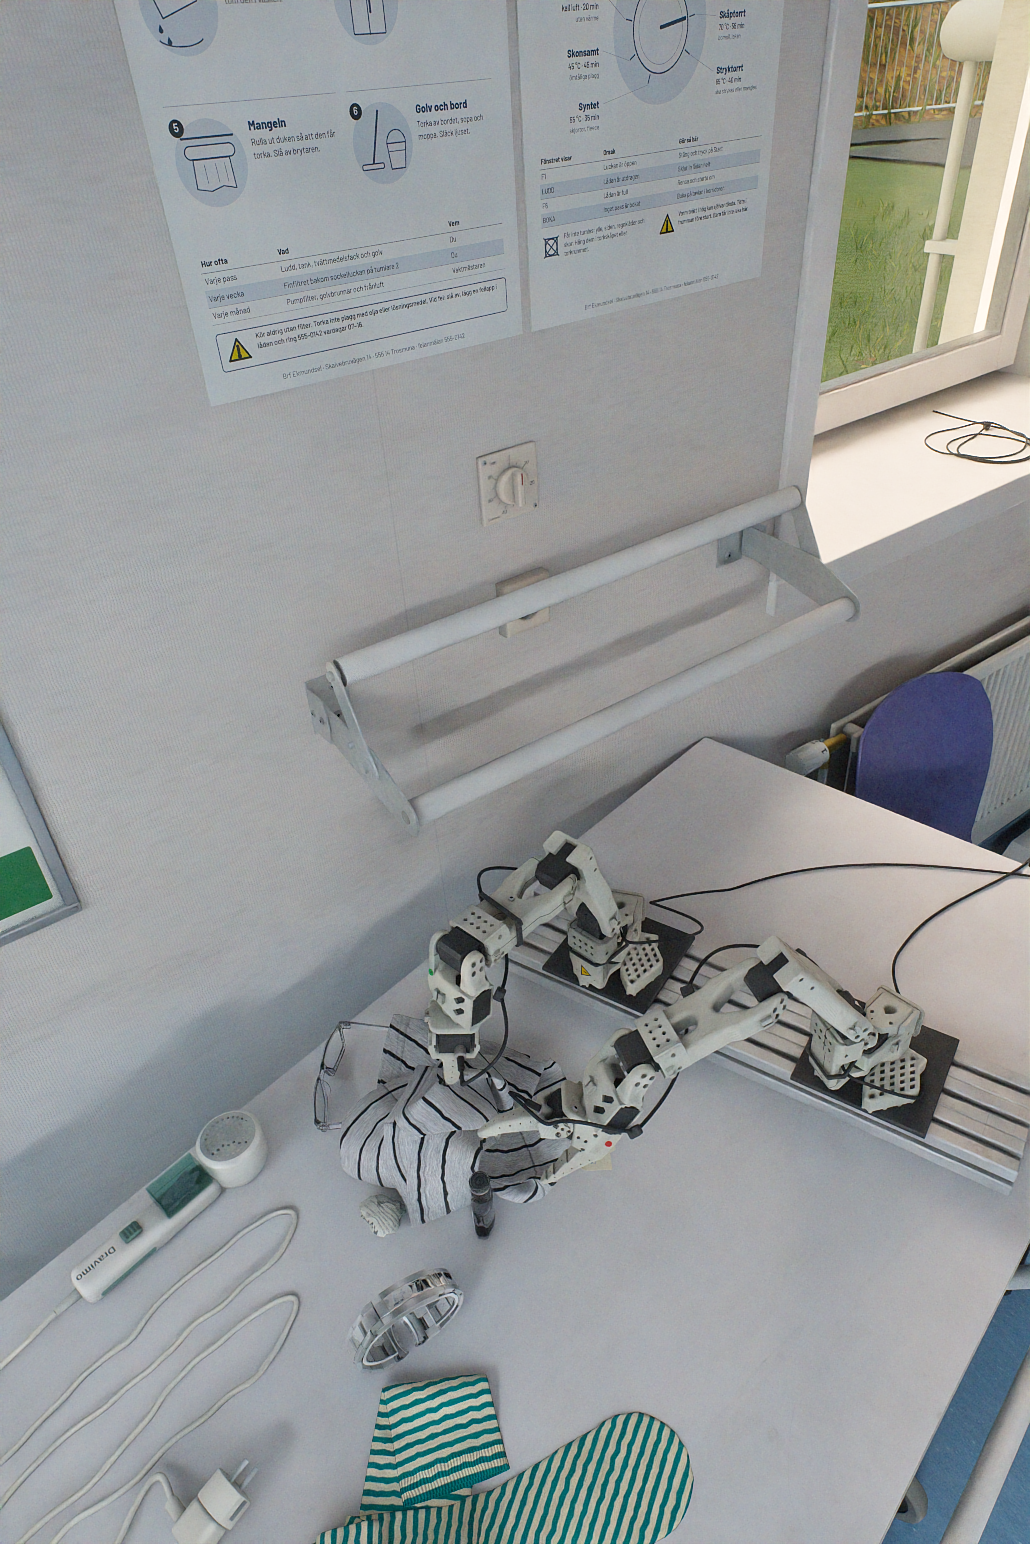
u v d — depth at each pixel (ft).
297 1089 3.703
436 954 3.045
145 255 2.785
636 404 4.074
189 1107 4.348
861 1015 3.075
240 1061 4.408
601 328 3.804
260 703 3.644
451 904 4.782
